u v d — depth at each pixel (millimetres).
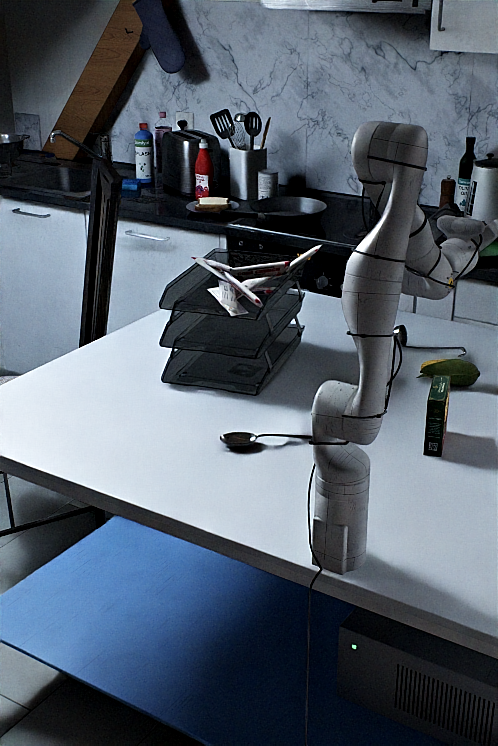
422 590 1656
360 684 2175
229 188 3820
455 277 1842
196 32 3835
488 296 2915
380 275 1537
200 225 3378
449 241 1883
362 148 1524
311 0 3169
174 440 2152
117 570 2672
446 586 1666
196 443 2138
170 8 3862
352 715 2172
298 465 2048
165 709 2192
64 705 2525
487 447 2116
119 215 3561
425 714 2099
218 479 1997
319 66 3602
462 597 1638
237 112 3858
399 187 1507
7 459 2087
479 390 2380
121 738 2420
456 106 3377
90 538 2815
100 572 2664
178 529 1881
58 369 2507
